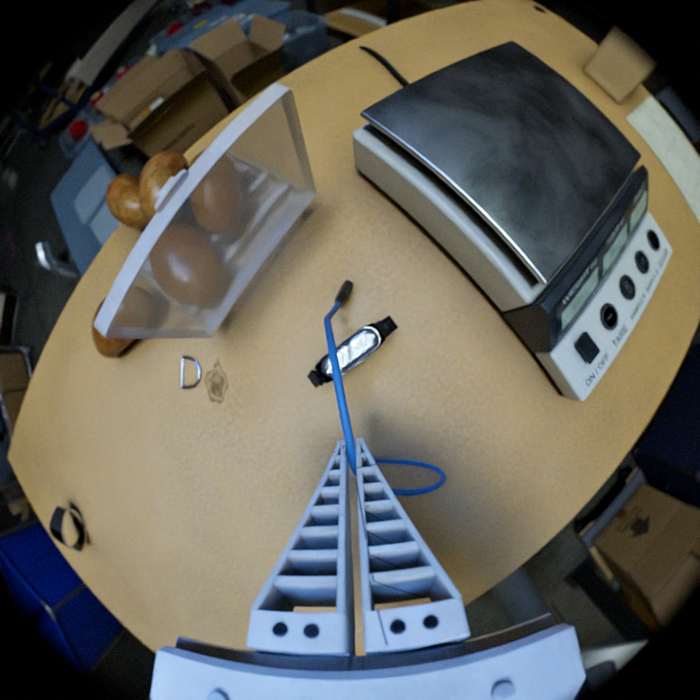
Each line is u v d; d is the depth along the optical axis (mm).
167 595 283
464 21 258
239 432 274
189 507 278
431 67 262
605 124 163
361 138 202
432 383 262
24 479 308
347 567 82
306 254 270
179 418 279
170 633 284
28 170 1389
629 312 207
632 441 244
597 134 165
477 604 1116
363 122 268
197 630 280
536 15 246
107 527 289
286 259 272
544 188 170
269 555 272
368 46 268
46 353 298
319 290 269
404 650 54
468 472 259
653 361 242
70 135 1116
